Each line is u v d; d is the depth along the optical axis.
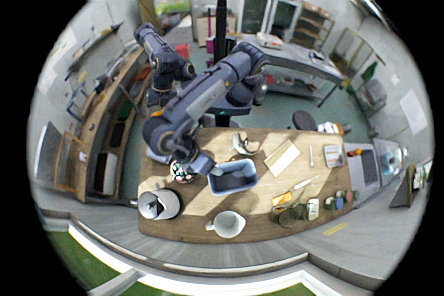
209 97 0.243
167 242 0.502
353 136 1.995
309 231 0.565
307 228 0.592
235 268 0.314
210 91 0.238
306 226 0.597
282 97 2.117
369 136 2.028
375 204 0.463
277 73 2.060
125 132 1.436
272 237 0.576
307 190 0.680
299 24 2.030
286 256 0.353
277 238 0.581
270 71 2.061
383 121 1.590
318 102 2.196
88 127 0.781
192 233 0.564
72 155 0.631
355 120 2.198
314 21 1.762
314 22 1.745
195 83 0.222
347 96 2.524
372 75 1.551
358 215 0.472
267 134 0.795
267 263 0.325
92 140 0.738
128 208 1.154
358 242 0.216
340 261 0.179
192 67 0.610
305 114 1.317
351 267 0.120
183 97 0.218
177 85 2.079
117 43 1.101
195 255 0.408
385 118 1.500
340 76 1.326
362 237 0.229
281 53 1.270
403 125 0.876
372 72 1.512
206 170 0.316
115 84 1.001
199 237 0.559
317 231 0.523
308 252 0.335
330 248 0.290
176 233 0.554
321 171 0.728
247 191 0.666
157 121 0.205
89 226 0.286
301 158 0.752
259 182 0.687
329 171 0.731
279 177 0.702
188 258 0.371
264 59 0.286
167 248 0.429
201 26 2.025
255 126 1.851
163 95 0.375
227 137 0.769
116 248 0.272
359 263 0.111
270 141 0.779
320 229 0.537
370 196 0.677
